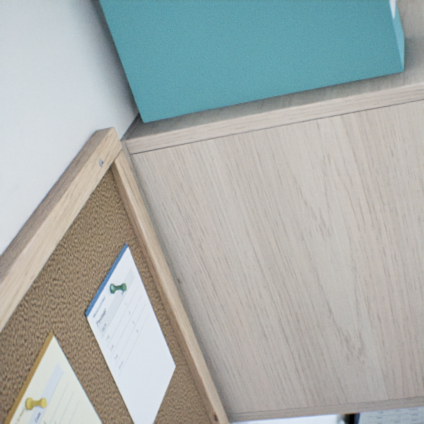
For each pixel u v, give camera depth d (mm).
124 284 680
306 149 732
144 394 711
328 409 885
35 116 633
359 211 753
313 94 727
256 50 732
